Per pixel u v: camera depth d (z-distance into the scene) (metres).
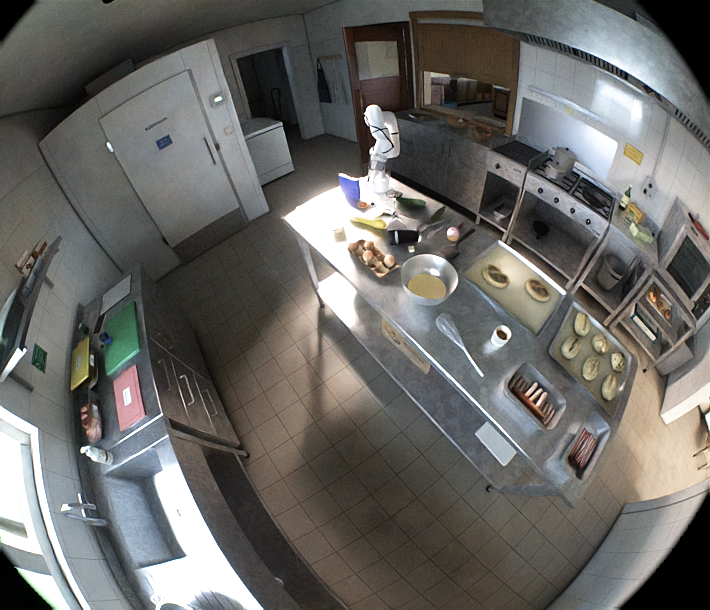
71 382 0.847
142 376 0.957
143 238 2.365
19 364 0.539
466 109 5.638
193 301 2.449
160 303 1.585
